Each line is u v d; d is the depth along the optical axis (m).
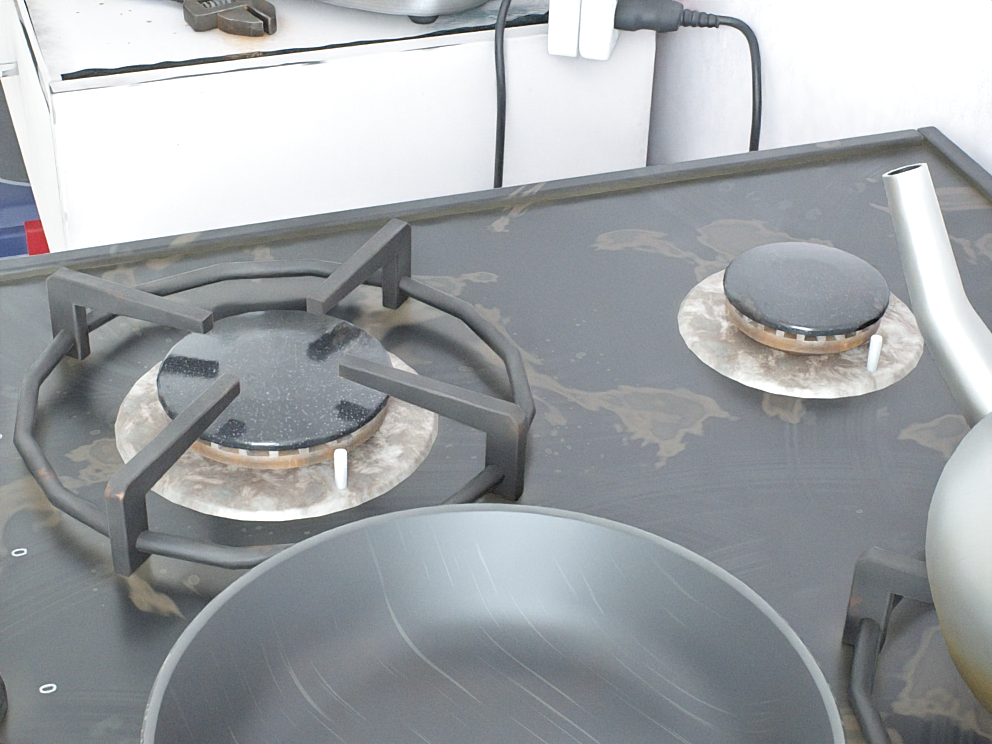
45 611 0.646
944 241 0.611
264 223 0.863
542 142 1.274
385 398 0.720
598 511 0.701
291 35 1.218
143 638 0.637
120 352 0.781
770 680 0.532
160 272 0.834
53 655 0.628
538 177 1.289
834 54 1.091
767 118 1.188
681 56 1.299
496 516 0.574
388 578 0.571
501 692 0.558
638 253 0.860
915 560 0.620
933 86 0.995
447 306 0.795
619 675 0.564
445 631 0.575
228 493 0.699
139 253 0.841
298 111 1.199
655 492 0.712
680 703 0.553
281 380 0.723
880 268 0.855
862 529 0.697
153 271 0.835
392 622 0.572
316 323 0.760
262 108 1.189
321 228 0.865
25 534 0.680
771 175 0.927
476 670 0.565
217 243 0.851
